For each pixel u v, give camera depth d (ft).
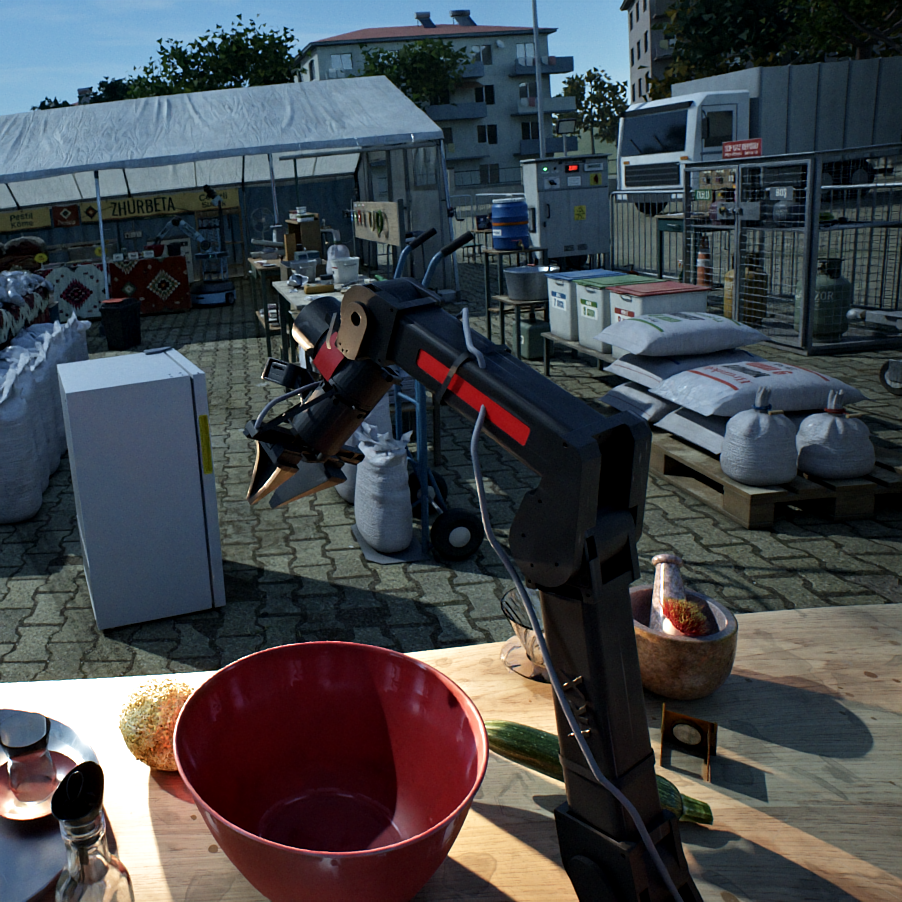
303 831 2.290
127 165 27.754
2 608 8.897
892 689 2.601
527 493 1.675
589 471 1.545
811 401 9.154
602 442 1.632
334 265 15.421
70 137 30.965
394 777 2.366
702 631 2.540
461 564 8.680
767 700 2.595
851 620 2.986
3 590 9.346
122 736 2.877
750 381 9.373
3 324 16.179
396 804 2.311
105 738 2.874
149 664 7.470
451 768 2.166
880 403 12.066
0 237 43.928
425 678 2.351
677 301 12.204
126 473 7.886
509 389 1.759
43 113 34.616
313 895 1.781
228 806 2.297
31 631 8.310
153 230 43.458
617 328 11.621
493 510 9.990
